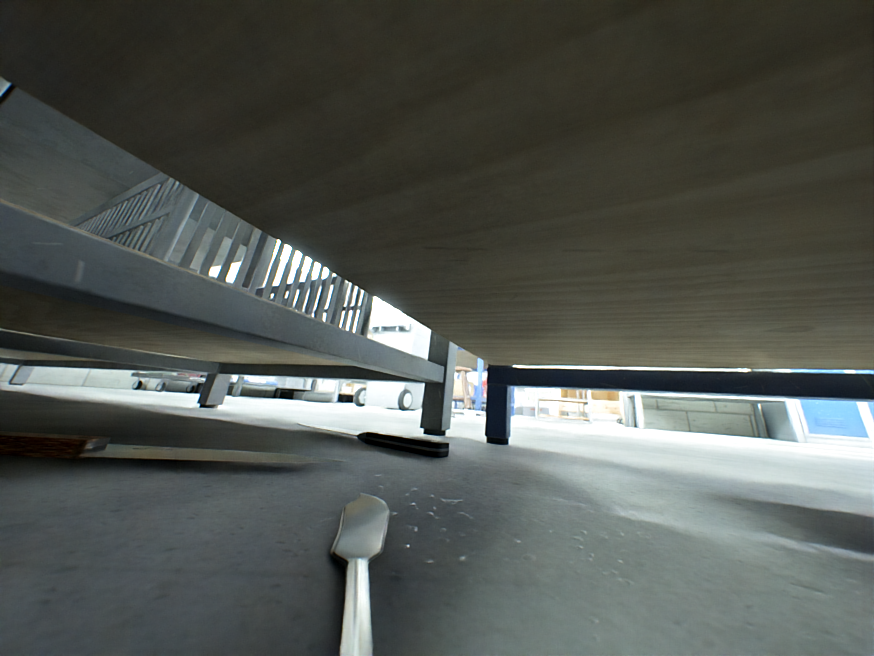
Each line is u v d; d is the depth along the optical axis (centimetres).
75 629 6.9
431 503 17.8
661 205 11.7
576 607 9.1
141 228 39.5
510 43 6.9
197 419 55.6
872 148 8.7
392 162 10.6
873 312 20.0
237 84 8.3
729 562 13.0
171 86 8.5
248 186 12.3
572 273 17.7
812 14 6.0
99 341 65.3
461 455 36.8
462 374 248.2
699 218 12.2
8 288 30.0
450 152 10.0
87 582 8.6
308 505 16.0
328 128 9.4
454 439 54.6
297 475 21.8
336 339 34.8
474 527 14.7
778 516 20.6
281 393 395.5
